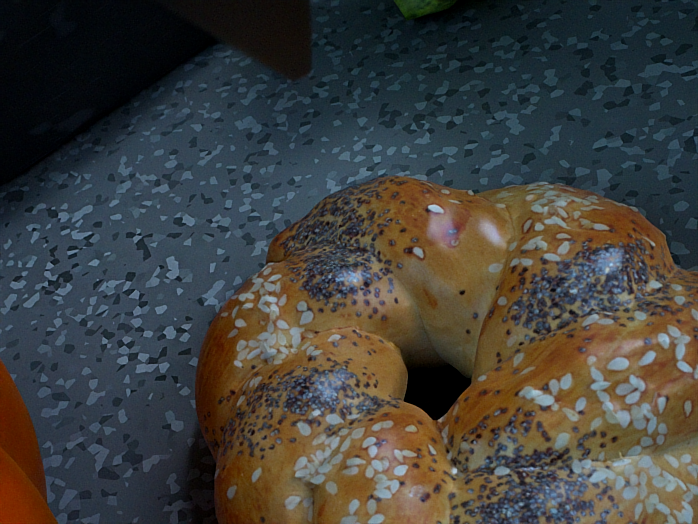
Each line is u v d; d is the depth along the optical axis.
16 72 0.203
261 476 0.125
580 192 0.143
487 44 0.200
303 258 0.144
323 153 0.196
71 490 0.166
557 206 0.135
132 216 0.202
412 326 0.142
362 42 0.212
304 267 0.141
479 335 0.135
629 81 0.183
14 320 0.194
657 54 0.184
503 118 0.187
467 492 0.118
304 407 0.127
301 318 0.138
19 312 0.195
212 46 0.227
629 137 0.175
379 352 0.137
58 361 0.185
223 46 0.226
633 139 0.175
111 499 0.163
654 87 0.180
